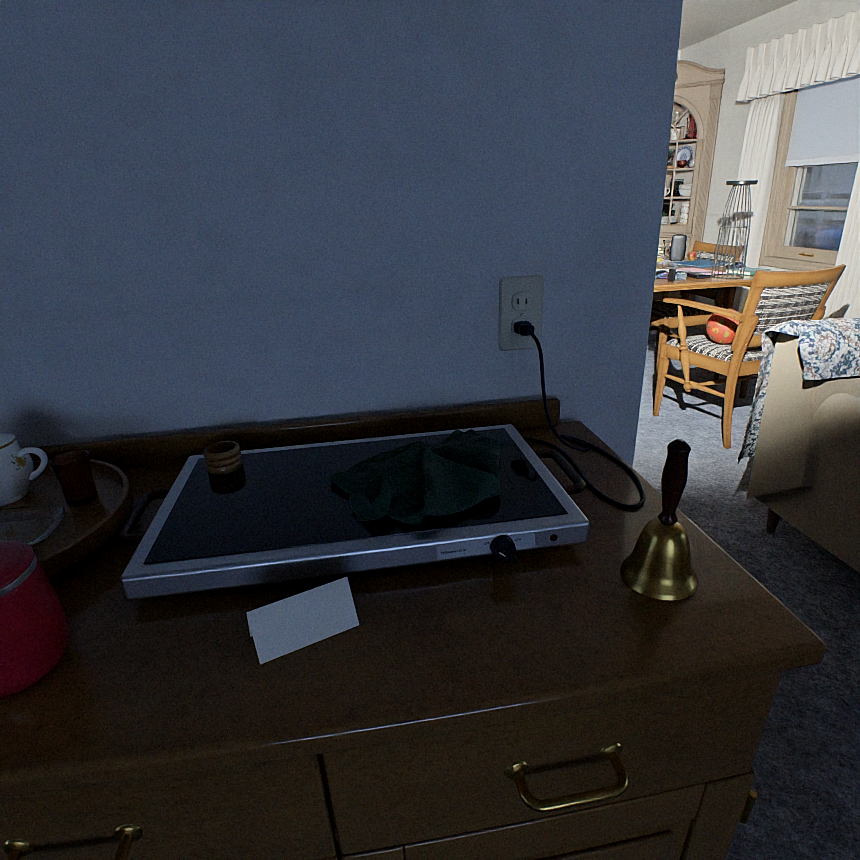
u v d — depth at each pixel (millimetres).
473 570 545
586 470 732
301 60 662
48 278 711
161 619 495
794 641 437
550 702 404
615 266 826
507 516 559
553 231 791
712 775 498
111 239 706
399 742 413
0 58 612
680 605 484
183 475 678
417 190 742
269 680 426
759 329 2448
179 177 691
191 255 729
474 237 778
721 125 4395
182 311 755
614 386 905
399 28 665
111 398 785
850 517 1582
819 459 1677
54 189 673
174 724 391
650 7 696
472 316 822
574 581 522
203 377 794
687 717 457
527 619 478
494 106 716
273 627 448
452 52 684
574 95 725
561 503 580
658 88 737
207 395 806
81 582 549
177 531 556
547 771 455
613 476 713
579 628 465
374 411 856
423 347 829
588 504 651
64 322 735
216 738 379
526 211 775
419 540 529
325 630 466
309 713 397
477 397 874
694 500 2220
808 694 1333
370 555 521
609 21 696
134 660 449
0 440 635
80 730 387
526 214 776
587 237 802
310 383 823
